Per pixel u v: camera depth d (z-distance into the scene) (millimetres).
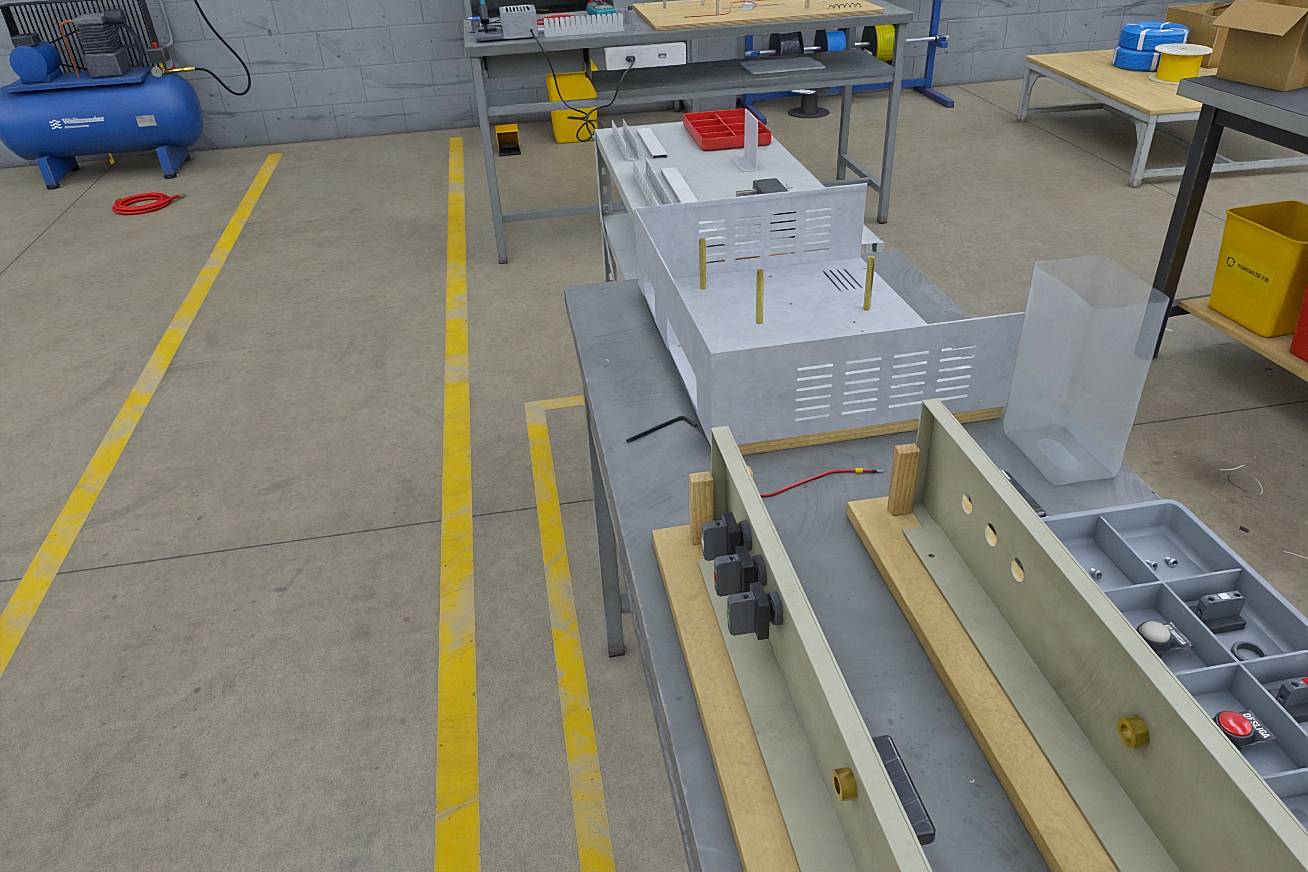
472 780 1770
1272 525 2292
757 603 783
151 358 3286
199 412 2961
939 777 754
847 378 1113
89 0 4815
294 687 1983
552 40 3431
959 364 1134
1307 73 2440
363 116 5543
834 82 3712
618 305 1518
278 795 1761
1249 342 2663
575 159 5045
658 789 1738
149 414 2963
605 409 1250
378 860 1641
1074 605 747
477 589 2216
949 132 5179
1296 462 2503
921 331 1097
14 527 2495
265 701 1954
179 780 1798
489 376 3079
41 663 2073
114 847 1683
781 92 5711
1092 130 5100
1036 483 1075
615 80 3726
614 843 1649
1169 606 873
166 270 3964
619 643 2000
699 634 873
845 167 4472
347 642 2088
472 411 2897
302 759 1827
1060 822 697
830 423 1144
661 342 1404
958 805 732
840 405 1132
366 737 1866
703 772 767
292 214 4491
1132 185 4316
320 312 3549
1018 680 806
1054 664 789
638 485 1103
